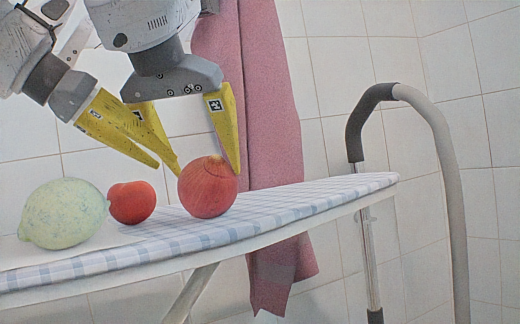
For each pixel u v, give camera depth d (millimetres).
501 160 1111
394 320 1177
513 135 1067
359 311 1122
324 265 1080
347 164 1129
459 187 812
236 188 519
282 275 897
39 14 424
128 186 558
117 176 874
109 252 406
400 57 1241
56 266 367
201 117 962
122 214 551
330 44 1130
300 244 971
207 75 431
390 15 1237
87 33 473
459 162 1242
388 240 1178
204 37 911
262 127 882
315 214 539
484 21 1088
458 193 811
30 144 800
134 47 389
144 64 419
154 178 908
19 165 788
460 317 833
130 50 406
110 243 450
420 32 1290
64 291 368
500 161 1114
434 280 1256
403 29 1257
